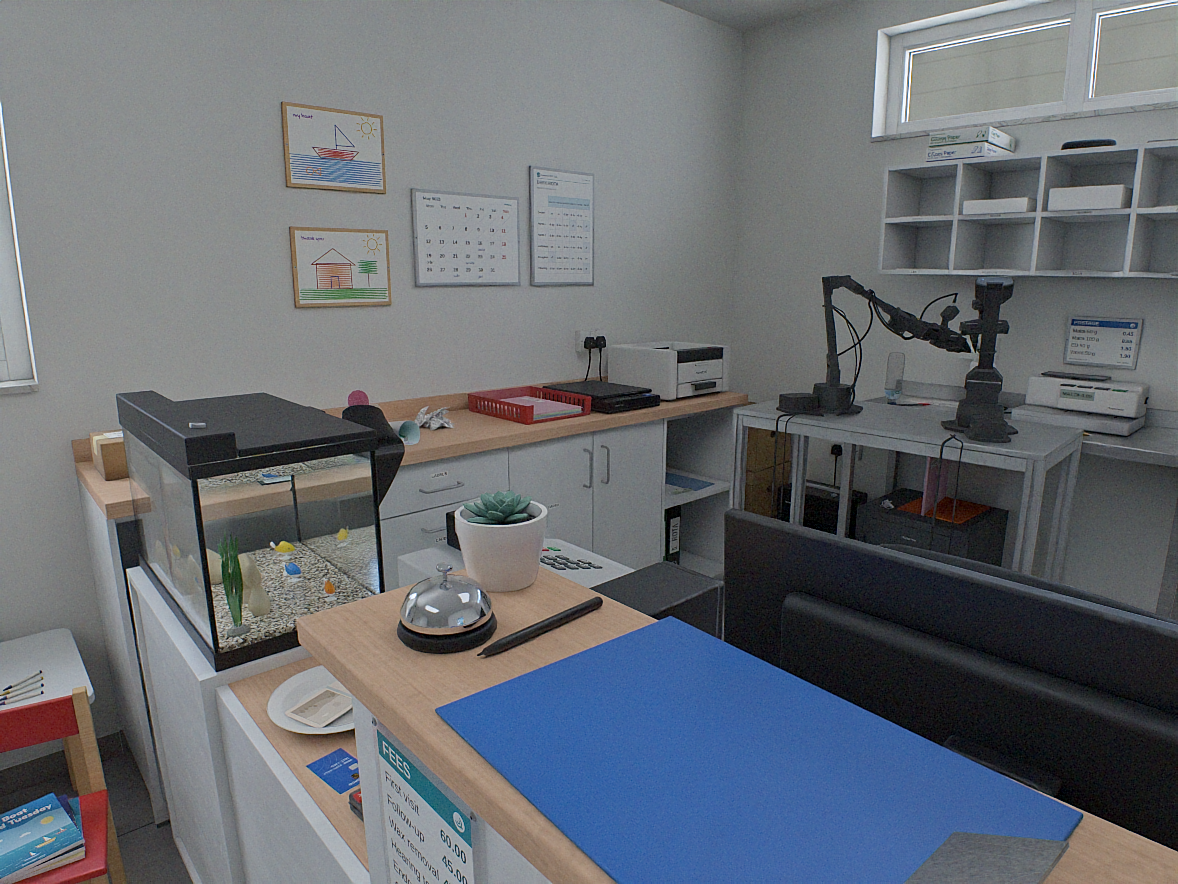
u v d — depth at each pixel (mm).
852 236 3168
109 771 2022
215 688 1136
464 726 479
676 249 3352
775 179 3408
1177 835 439
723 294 3635
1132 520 2531
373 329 2429
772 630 673
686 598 802
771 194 3436
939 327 2414
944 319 2406
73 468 1910
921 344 3014
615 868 361
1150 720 443
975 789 415
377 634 611
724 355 3035
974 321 2405
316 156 2193
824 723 482
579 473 2523
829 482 3436
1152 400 2435
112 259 1892
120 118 1847
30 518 1860
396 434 2155
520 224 2754
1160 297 2374
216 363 2115
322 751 987
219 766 1162
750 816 397
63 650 1790
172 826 1686
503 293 2755
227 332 2121
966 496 2966
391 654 578
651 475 2777
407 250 2464
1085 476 2626
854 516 3142
